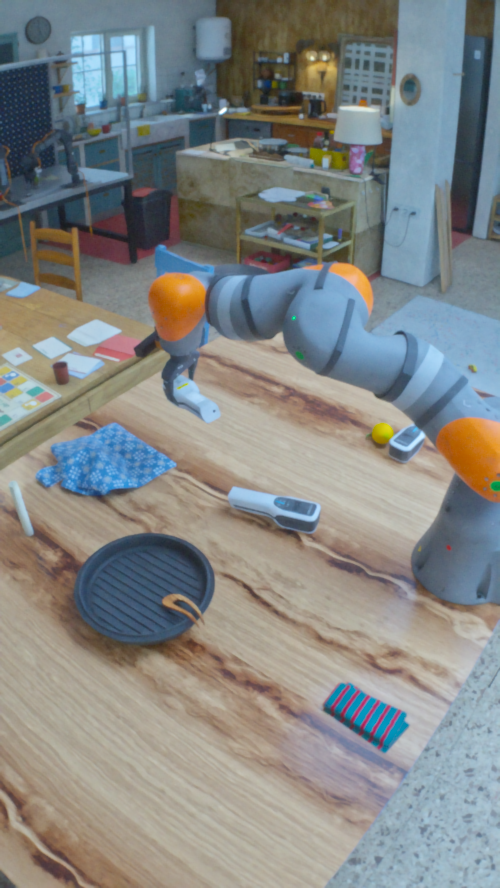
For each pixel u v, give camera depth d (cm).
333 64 601.8
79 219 562.3
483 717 180.4
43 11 463.7
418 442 167.1
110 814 90.7
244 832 89.3
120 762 99.3
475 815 152.8
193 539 144.7
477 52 450.6
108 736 103.4
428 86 358.1
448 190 415.3
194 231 509.1
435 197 407.6
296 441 174.9
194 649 120.2
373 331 387.9
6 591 129.9
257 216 462.8
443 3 315.4
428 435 112.1
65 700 109.0
